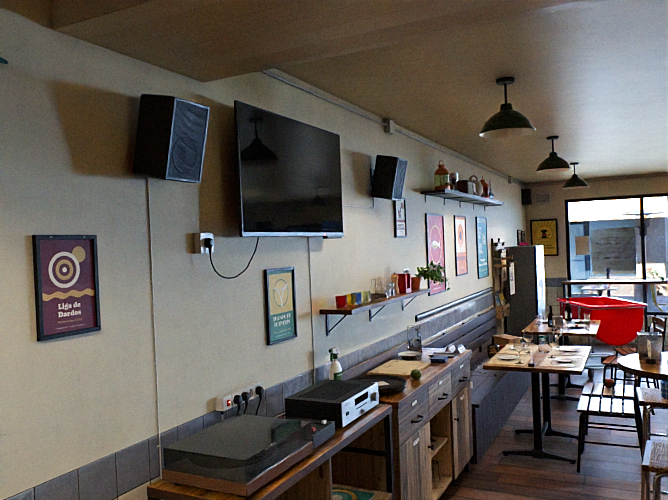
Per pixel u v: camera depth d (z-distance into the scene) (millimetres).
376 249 4027
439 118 4287
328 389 2787
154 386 2137
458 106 3929
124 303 2024
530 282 7652
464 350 4324
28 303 1703
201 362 2372
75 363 1840
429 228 5066
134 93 2094
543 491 3973
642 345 3073
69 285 1819
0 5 1655
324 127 3394
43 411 1736
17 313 1672
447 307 5441
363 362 3701
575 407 5889
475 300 6487
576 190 9363
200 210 2395
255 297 2724
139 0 1639
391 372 3630
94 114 1934
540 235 9617
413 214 4731
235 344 2577
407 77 3190
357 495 2834
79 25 1774
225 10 1707
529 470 4342
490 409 4958
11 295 1657
